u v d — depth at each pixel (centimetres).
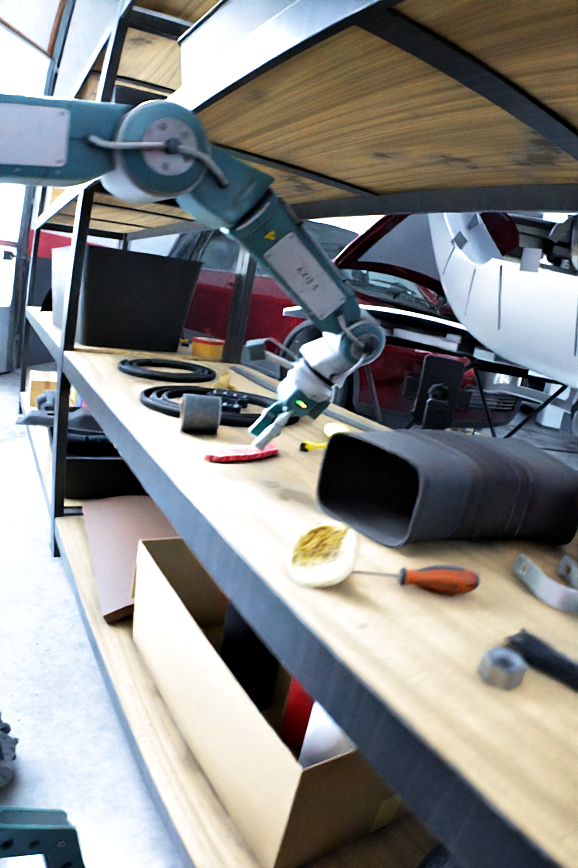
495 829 24.7
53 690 112.3
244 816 71.0
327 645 38.7
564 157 67.7
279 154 99.9
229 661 97.1
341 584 47.3
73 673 119.6
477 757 28.3
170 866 76.3
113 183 48.9
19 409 322.9
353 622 41.5
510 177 84.3
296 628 42.3
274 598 45.2
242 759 71.0
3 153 38.9
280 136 87.8
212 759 80.1
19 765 89.3
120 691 98.6
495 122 62.3
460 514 58.2
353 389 355.4
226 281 469.0
